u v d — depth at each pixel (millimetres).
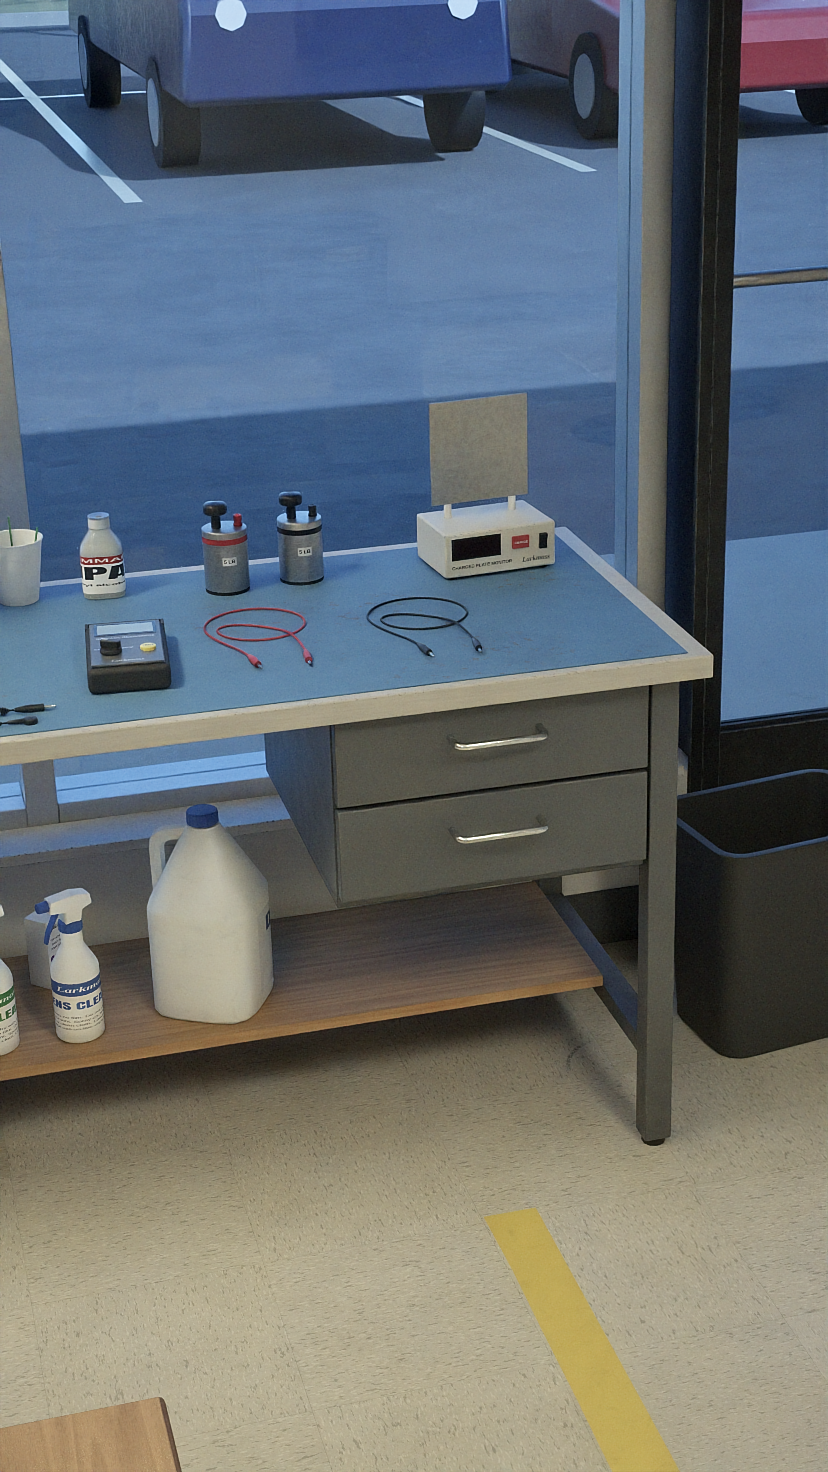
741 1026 3304
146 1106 3257
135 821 3439
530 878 2912
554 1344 2720
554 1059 3348
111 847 3373
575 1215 2971
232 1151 3139
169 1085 3309
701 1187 3024
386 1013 3131
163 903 3054
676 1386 2642
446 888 2884
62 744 2617
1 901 3381
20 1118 3236
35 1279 2874
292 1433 2584
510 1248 2905
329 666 2795
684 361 3457
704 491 3418
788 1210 2969
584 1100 3238
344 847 2800
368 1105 3242
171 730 2646
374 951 3291
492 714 2784
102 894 3421
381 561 3194
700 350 3329
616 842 2902
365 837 2802
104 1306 2817
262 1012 3129
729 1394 2627
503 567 3118
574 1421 2589
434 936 3330
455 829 2822
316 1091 3282
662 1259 2875
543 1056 3357
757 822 3431
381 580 3113
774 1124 3165
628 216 3379
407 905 3429
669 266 3365
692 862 3280
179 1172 3094
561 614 2956
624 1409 2606
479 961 3252
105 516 3050
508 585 3076
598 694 2813
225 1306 2809
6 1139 3186
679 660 2792
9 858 3336
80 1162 3125
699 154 3295
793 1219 2950
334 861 2832
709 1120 3179
